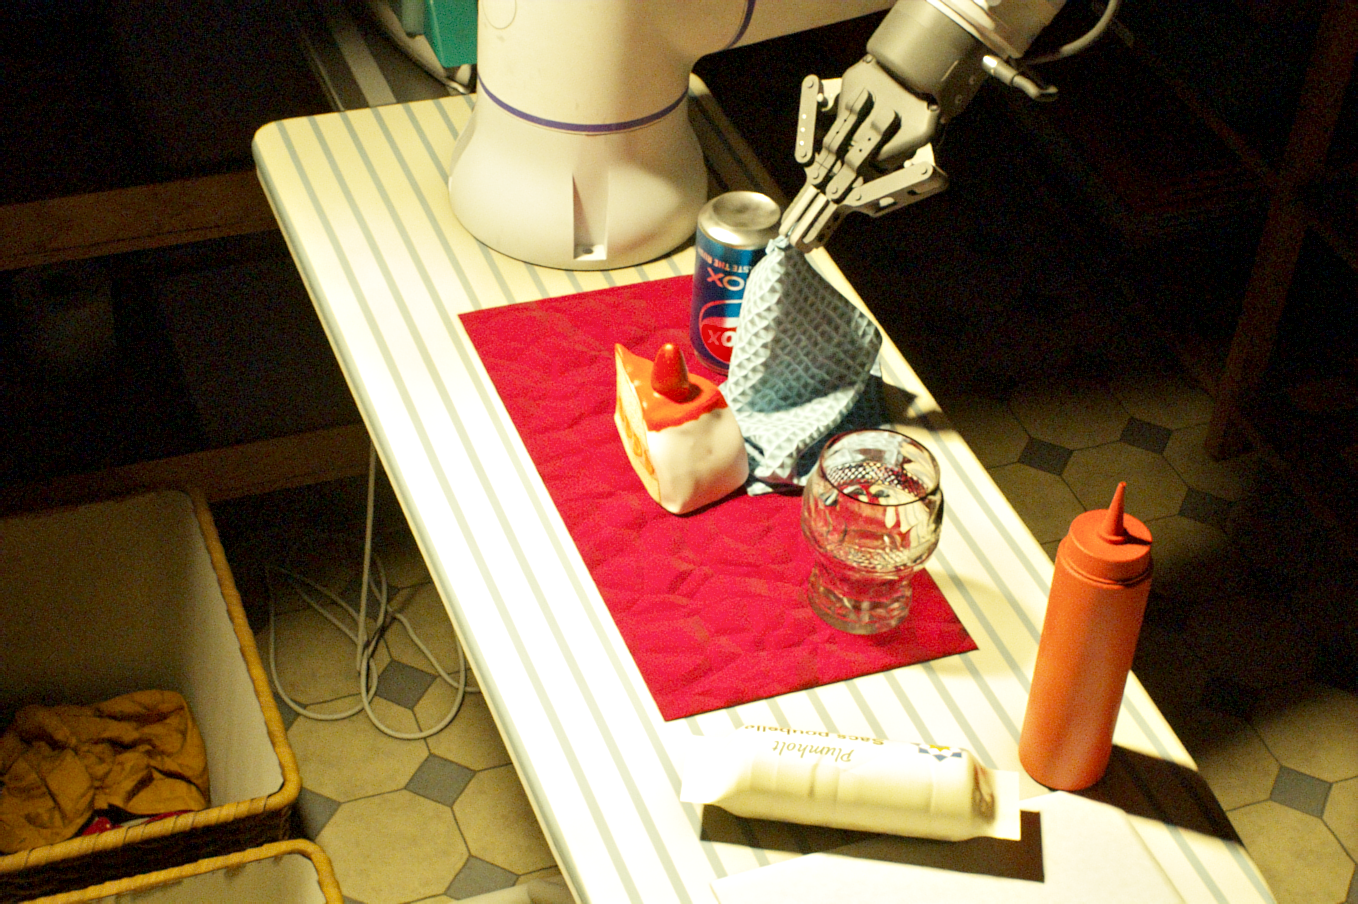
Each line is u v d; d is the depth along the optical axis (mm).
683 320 1687
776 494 1544
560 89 1654
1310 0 2763
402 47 1980
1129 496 2948
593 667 1411
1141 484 2968
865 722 1391
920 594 1477
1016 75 1447
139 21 2547
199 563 2346
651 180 1717
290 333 2761
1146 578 1270
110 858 2025
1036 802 1348
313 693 2591
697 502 1521
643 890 1281
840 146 1494
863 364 1589
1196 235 3222
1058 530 2889
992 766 1370
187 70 2477
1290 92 2853
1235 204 3211
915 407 1629
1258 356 2913
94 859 2024
